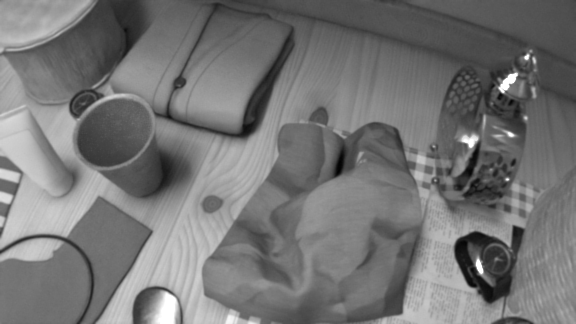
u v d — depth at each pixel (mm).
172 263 412
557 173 470
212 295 365
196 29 524
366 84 526
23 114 333
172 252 417
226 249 366
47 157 386
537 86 315
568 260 286
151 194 447
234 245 370
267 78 512
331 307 350
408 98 517
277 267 363
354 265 336
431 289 401
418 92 522
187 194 449
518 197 452
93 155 389
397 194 336
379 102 513
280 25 540
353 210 338
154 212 438
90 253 408
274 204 442
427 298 397
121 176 370
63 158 466
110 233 419
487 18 497
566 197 315
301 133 412
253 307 351
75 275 395
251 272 344
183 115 465
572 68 482
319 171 409
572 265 279
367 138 428
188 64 484
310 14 575
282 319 352
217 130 468
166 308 383
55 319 372
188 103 458
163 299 388
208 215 438
